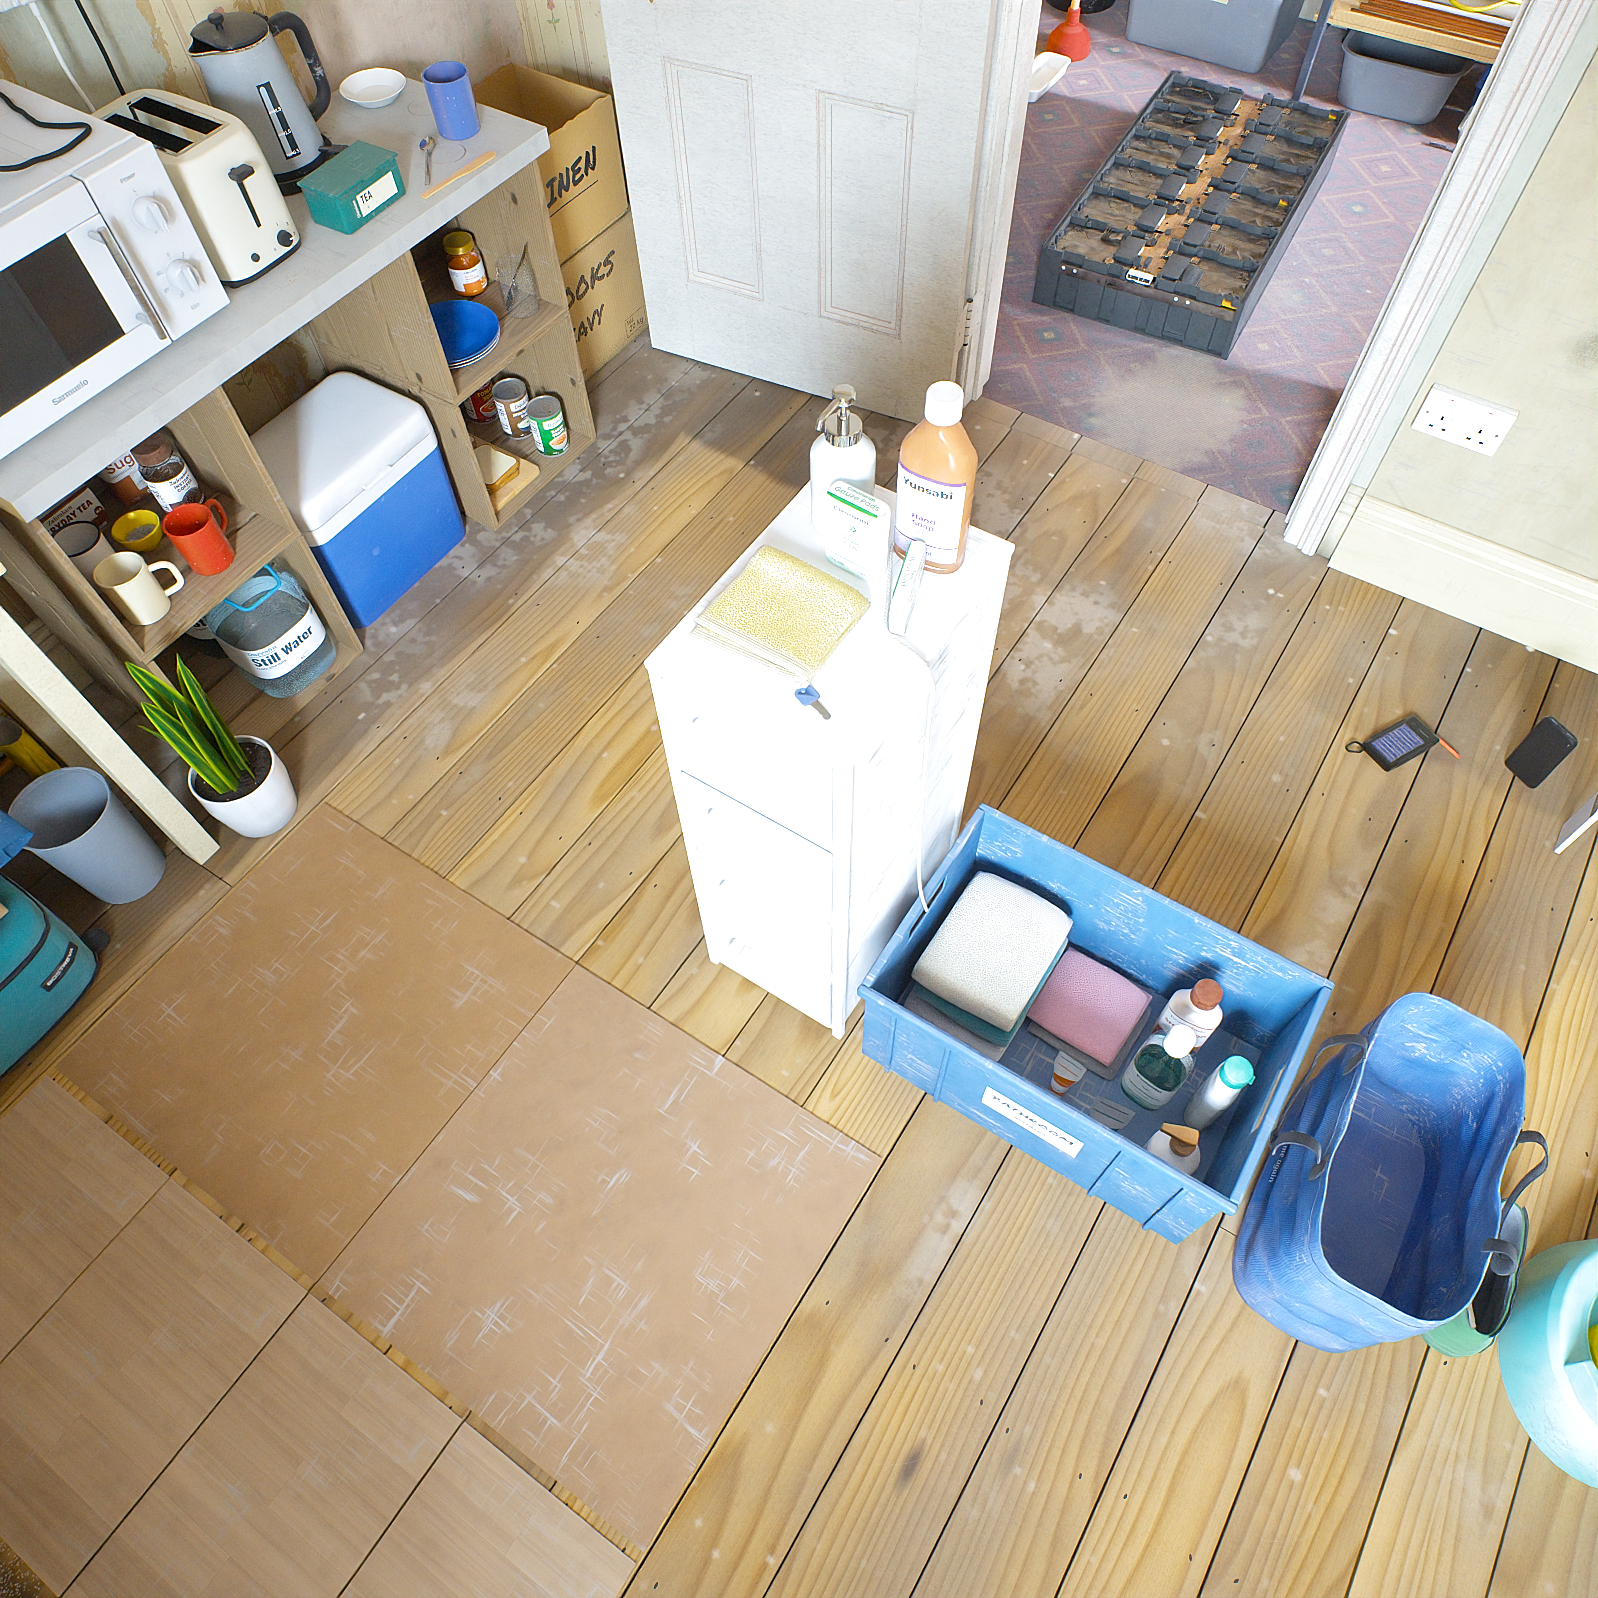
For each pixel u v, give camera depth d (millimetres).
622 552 2470
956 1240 1701
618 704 2249
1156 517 2497
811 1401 1590
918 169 2175
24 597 2043
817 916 1544
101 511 2033
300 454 2160
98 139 1562
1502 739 2165
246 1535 1515
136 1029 1900
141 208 1573
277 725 2224
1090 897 1791
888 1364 1613
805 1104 1815
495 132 2052
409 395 2292
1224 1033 1858
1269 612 2345
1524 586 2195
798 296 2524
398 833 2099
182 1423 1587
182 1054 1875
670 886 2029
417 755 2192
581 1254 1697
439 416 2284
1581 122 1649
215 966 1959
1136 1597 1464
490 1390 1602
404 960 1958
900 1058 1767
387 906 2015
